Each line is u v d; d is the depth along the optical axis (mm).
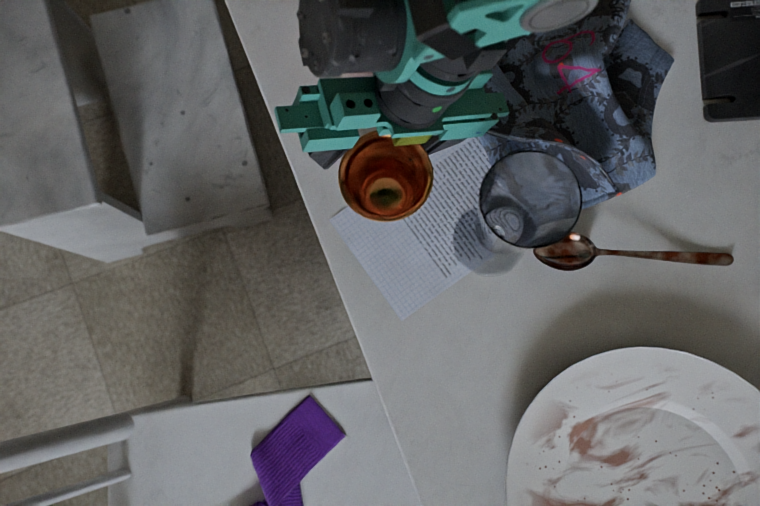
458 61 490
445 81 517
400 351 722
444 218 740
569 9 411
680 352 700
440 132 582
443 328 725
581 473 701
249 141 1270
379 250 736
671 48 766
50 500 832
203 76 1287
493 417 713
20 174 1006
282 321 1473
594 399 702
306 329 1471
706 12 761
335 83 560
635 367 702
